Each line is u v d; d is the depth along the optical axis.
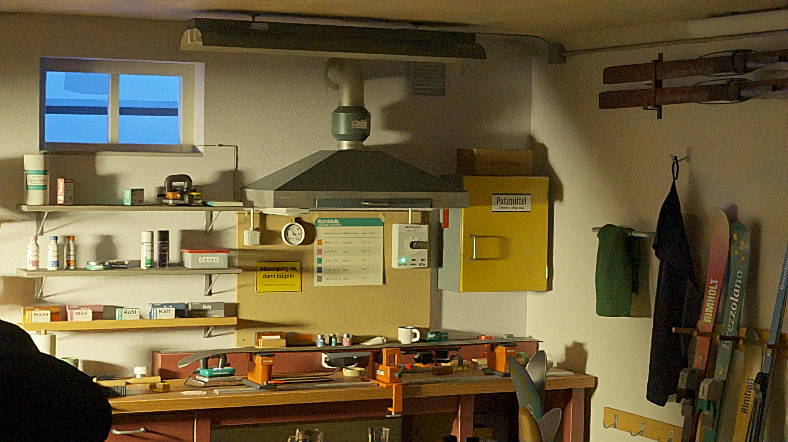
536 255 6.997
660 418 6.291
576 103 6.862
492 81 7.124
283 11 5.972
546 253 7.019
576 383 6.660
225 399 5.980
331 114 6.790
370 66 6.859
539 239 7.000
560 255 6.989
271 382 6.090
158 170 6.467
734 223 5.755
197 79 6.617
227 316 6.628
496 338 7.161
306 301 6.758
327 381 6.415
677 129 6.181
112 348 6.419
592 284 6.749
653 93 6.216
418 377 6.583
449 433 6.611
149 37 6.423
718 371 5.761
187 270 6.333
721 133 5.923
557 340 7.014
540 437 3.433
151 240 6.320
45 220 6.274
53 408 0.882
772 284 5.652
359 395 6.223
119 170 6.396
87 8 5.970
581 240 6.829
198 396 5.957
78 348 6.357
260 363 6.078
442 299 7.067
